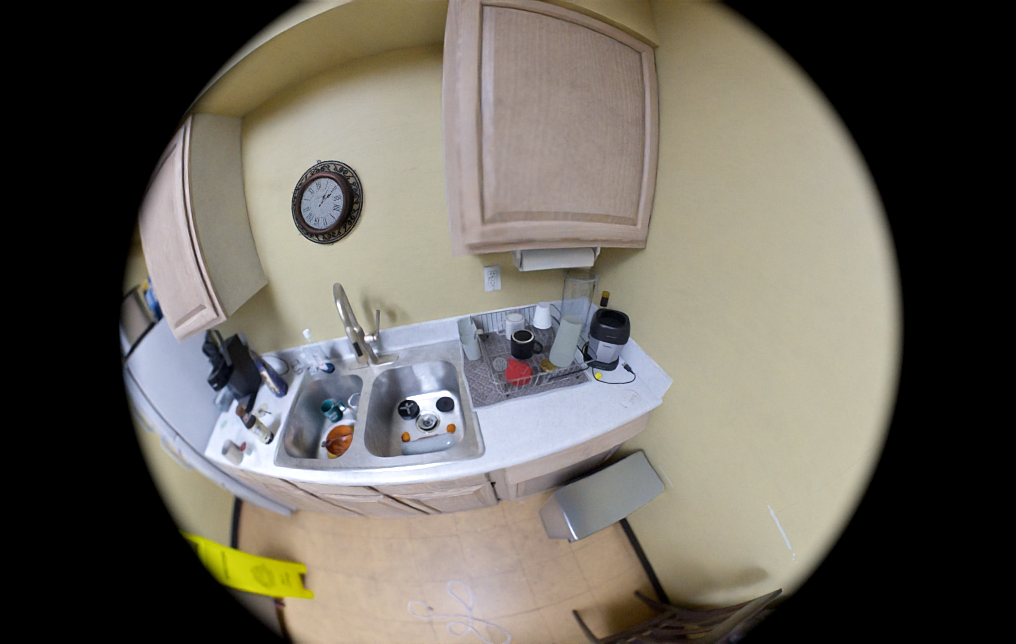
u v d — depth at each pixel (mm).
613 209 517
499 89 277
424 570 647
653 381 688
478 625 368
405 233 686
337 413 756
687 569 324
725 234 350
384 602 381
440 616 390
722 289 401
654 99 312
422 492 564
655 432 700
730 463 351
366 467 467
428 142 523
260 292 544
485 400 696
